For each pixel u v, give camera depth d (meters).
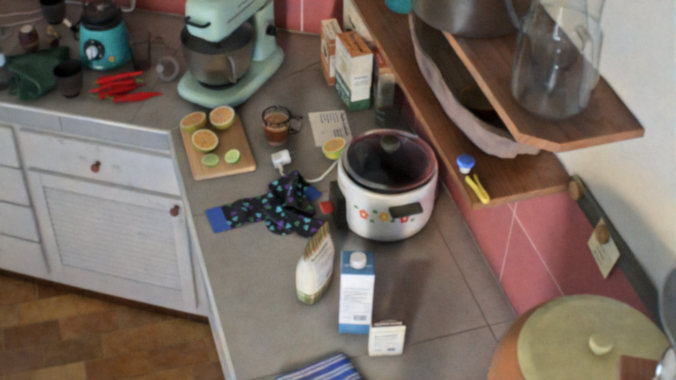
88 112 2.711
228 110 2.644
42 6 2.997
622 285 1.671
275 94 2.797
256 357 2.073
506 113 1.544
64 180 2.979
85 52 2.818
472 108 1.885
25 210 3.130
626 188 1.623
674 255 1.503
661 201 1.517
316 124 2.694
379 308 2.192
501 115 1.560
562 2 1.729
